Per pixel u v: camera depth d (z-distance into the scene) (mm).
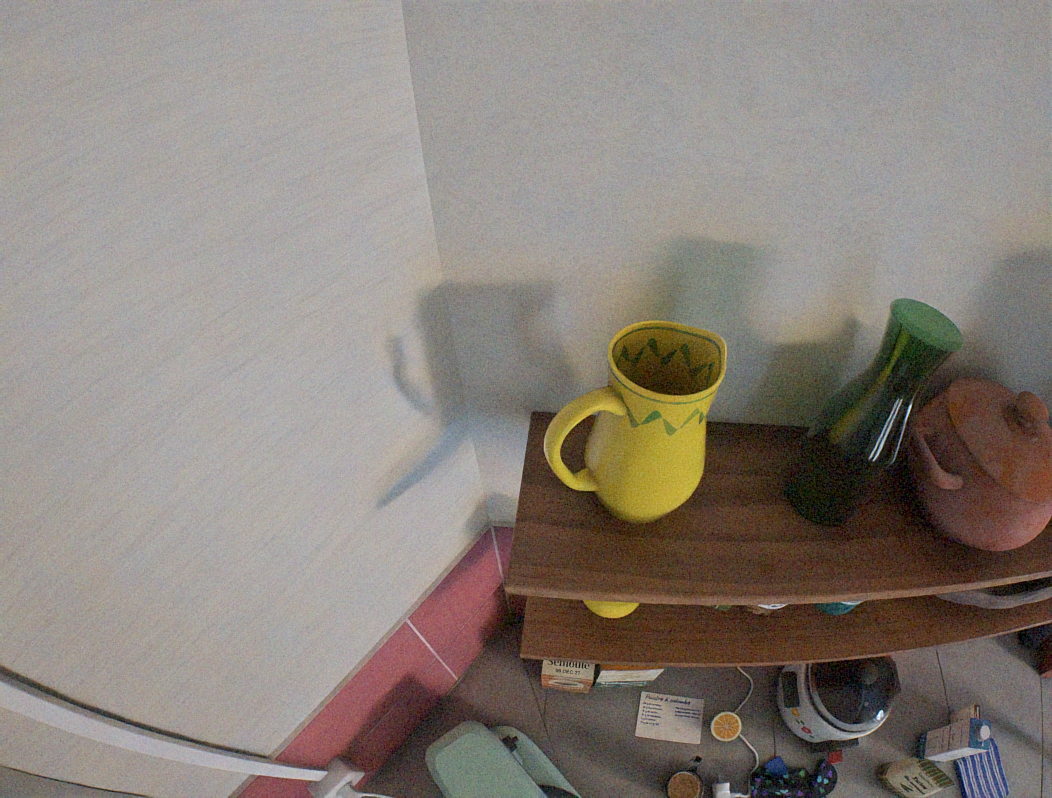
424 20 268
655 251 387
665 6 245
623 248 390
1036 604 509
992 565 356
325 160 281
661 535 431
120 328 214
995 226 293
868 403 476
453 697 953
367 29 252
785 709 818
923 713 783
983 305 353
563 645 596
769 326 425
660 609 623
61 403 195
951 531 354
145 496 263
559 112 312
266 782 491
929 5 190
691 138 312
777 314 413
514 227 388
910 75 233
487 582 853
